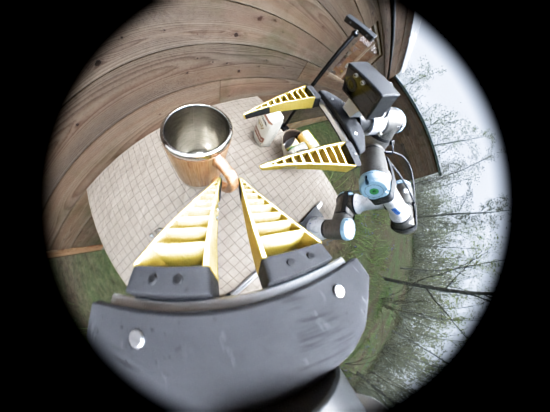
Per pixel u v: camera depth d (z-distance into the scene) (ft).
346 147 0.410
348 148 0.404
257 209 0.288
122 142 0.732
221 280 1.186
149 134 1.014
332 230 1.318
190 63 0.663
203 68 0.856
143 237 0.857
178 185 1.181
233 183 0.376
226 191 0.459
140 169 0.936
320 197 2.105
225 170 0.345
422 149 5.678
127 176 0.823
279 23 0.544
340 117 0.414
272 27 0.600
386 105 0.224
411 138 6.152
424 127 4.393
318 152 0.412
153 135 1.048
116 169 0.719
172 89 0.827
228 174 0.348
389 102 0.207
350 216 1.292
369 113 0.284
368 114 0.292
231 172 0.355
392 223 0.762
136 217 0.848
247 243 1.428
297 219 1.803
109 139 0.500
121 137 0.670
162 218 1.026
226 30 0.451
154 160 1.049
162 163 1.104
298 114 4.544
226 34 0.510
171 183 1.141
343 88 0.324
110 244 0.557
